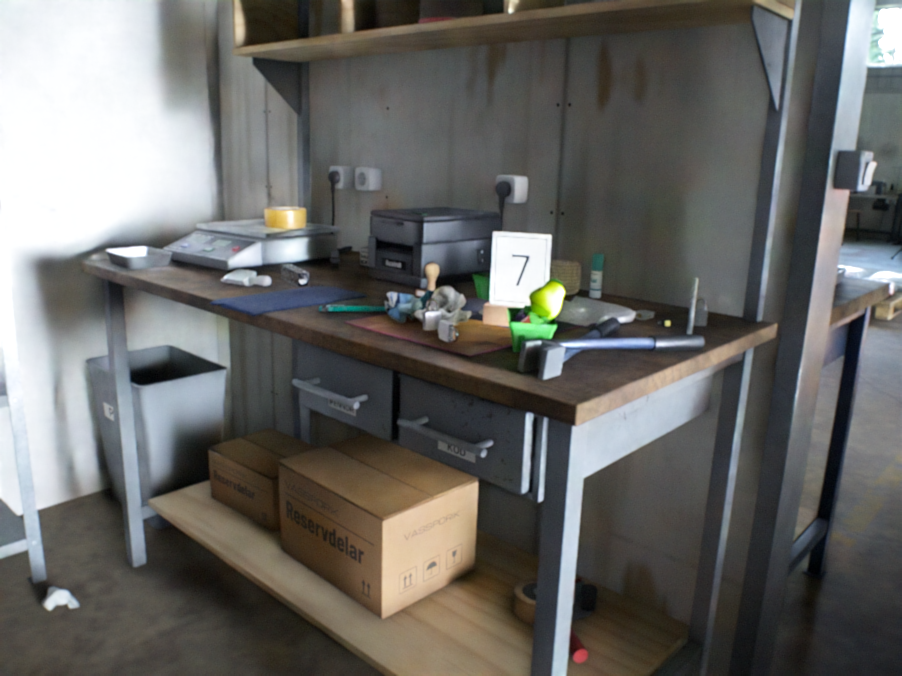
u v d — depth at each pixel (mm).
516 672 1476
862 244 11815
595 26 1470
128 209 2508
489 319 1347
